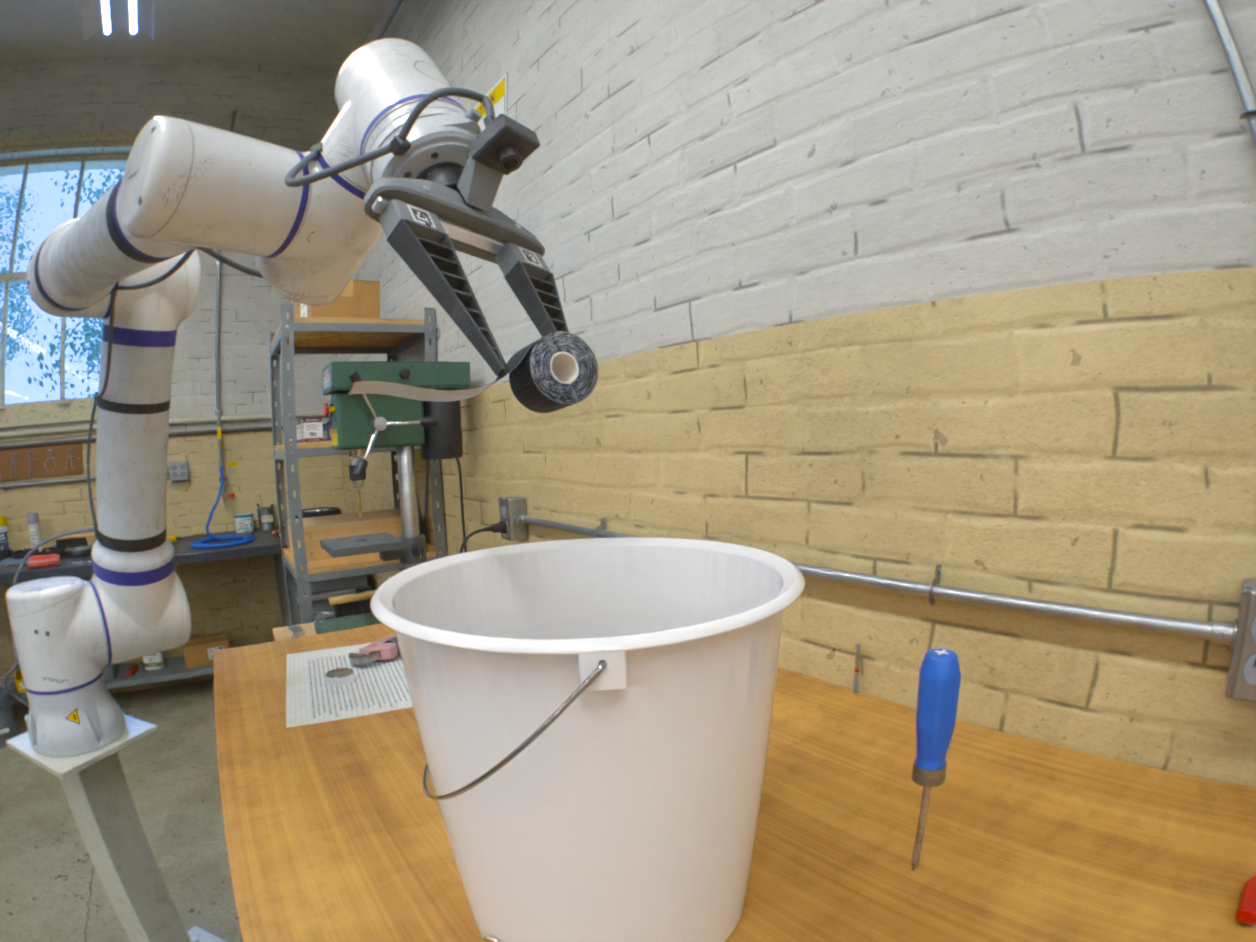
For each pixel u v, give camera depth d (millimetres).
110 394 764
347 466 3239
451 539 1941
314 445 1704
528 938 319
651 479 1096
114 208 394
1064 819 423
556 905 305
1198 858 308
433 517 1940
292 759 611
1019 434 584
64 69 2077
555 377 350
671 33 938
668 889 310
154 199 337
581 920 305
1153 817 382
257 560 3098
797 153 773
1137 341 469
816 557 821
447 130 394
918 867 409
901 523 712
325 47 2852
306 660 937
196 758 2063
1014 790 486
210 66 2647
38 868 1137
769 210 826
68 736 711
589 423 1241
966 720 646
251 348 3027
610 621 529
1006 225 563
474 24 1613
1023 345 569
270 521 3015
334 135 440
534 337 1397
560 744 285
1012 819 443
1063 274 522
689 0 891
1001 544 609
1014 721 596
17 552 2119
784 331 832
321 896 392
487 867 320
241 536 2678
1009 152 542
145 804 1666
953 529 656
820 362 789
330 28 2681
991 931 320
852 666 781
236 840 446
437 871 441
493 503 1648
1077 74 457
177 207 355
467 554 486
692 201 948
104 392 738
